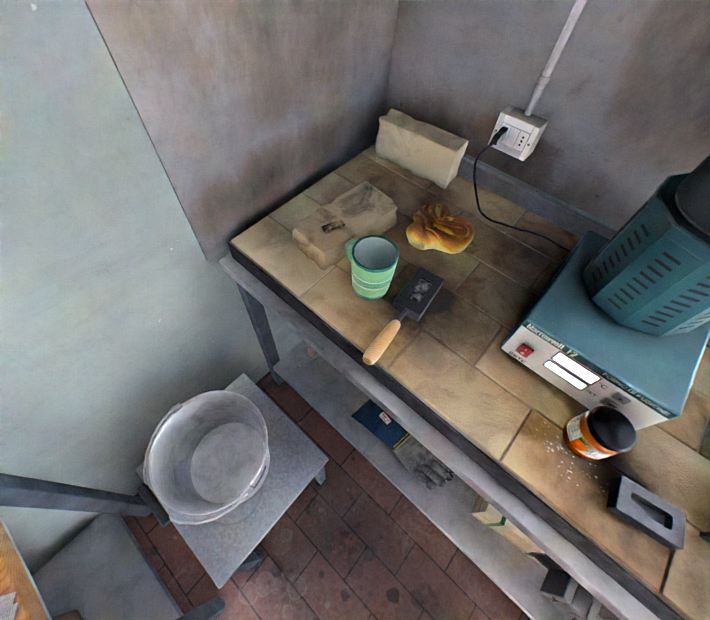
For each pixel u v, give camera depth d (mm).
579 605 601
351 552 1272
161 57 545
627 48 647
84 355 763
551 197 904
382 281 688
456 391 642
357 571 1243
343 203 816
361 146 1091
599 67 687
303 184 983
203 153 692
